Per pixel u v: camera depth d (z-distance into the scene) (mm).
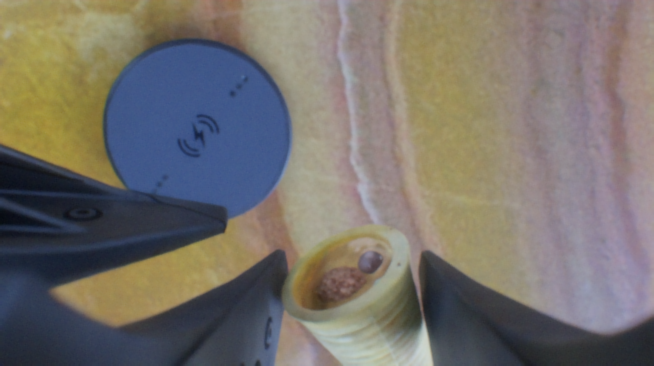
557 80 264
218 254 278
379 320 122
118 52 247
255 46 250
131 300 282
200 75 242
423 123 265
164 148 250
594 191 282
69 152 258
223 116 248
